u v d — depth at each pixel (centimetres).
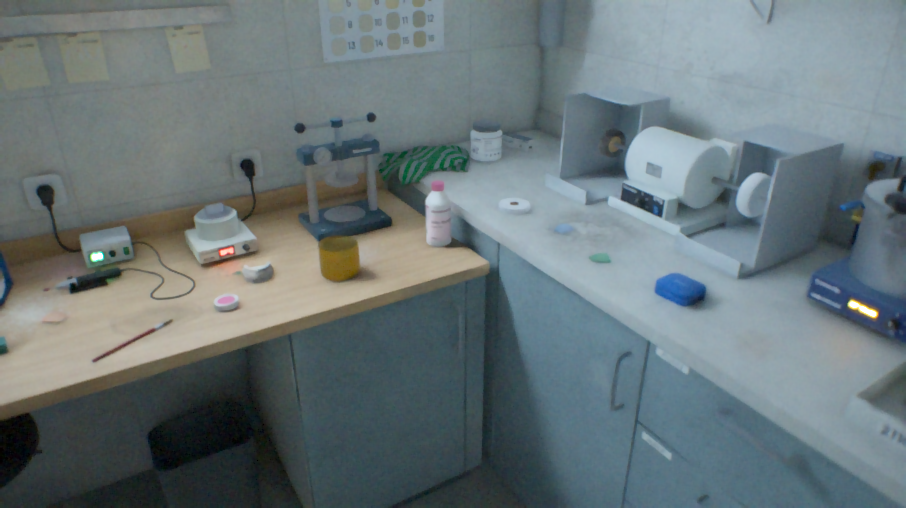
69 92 155.9
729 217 152.1
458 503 194.6
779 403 98.7
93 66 155.9
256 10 170.4
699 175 147.4
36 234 164.1
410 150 204.9
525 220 160.9
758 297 126.9
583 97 176.3
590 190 175.7
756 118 159.6
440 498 196.4
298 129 164.6
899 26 128.1
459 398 178.4
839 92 141.0
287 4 173.9
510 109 225.8
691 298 123.2
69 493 196.4
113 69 158.7
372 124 200.7
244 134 181.5
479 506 193.6
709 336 114.9
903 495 84.6
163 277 156.1
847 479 92.8
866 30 133.4
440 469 186.0
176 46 163.5
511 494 197.6
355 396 158.6
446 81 208.3
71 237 166.8
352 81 191.8
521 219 161.5
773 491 104.8
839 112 142.0
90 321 138.7
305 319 140.5
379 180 207.5
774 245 135.8
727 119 166.8
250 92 177.8
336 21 182.1
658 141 156.2
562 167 182.4
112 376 123.0
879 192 113.3
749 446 106.9
